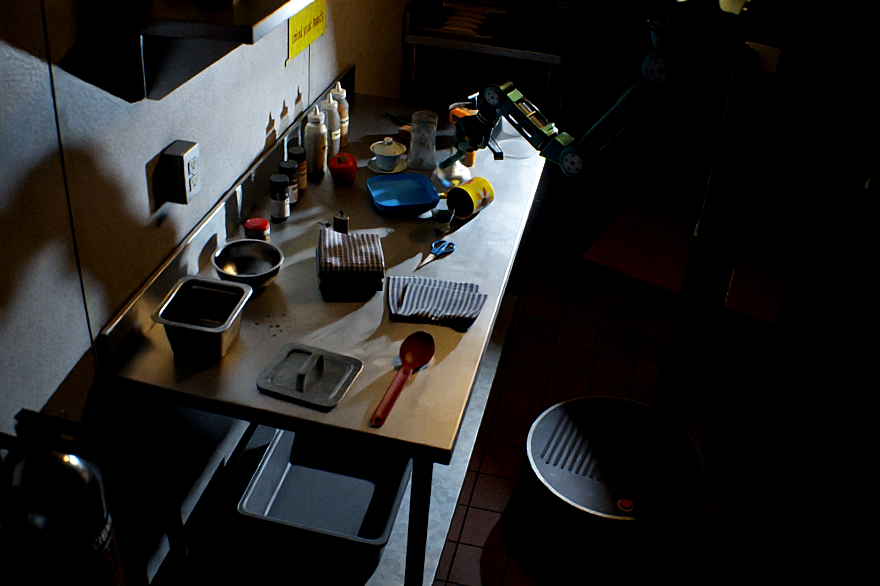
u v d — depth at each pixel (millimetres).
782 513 2758
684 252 4092
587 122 5321
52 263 1486
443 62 4582
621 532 2407
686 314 2154
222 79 2033
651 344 3489
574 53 5713
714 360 3421
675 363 2233
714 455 2975
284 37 2361
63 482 1321
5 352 1389
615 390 3239
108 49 1529
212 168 2078
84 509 1340
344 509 2345
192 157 1848
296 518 2305
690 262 2083
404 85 3832
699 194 4628
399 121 2862
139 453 1949
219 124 2068
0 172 1296
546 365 3337
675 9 1830
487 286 2095
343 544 2138
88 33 1455
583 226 4242
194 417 2232
